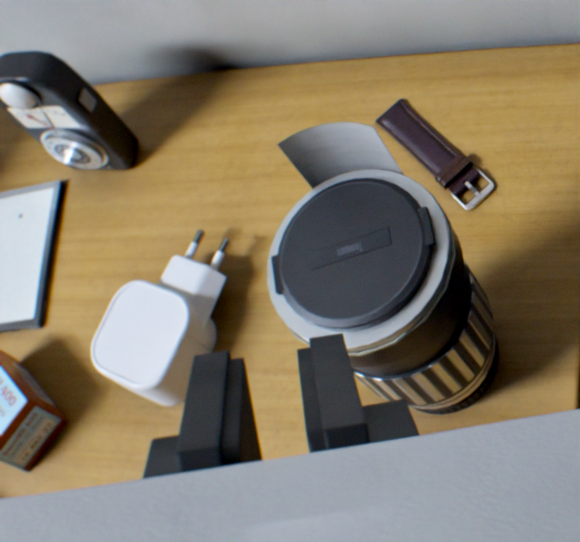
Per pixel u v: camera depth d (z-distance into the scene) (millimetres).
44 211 606
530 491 68
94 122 562
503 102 584
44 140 577
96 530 65
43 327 576
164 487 72
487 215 555
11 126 651
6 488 535
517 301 530
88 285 582
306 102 609
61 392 555
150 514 67
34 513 68
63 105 540
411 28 596
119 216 599
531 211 551
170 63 636
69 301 580
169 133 619
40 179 625
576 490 68
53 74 528
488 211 555
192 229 585
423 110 591
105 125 573
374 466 74
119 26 599
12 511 68
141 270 580
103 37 610
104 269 585
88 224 601
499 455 74
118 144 590
